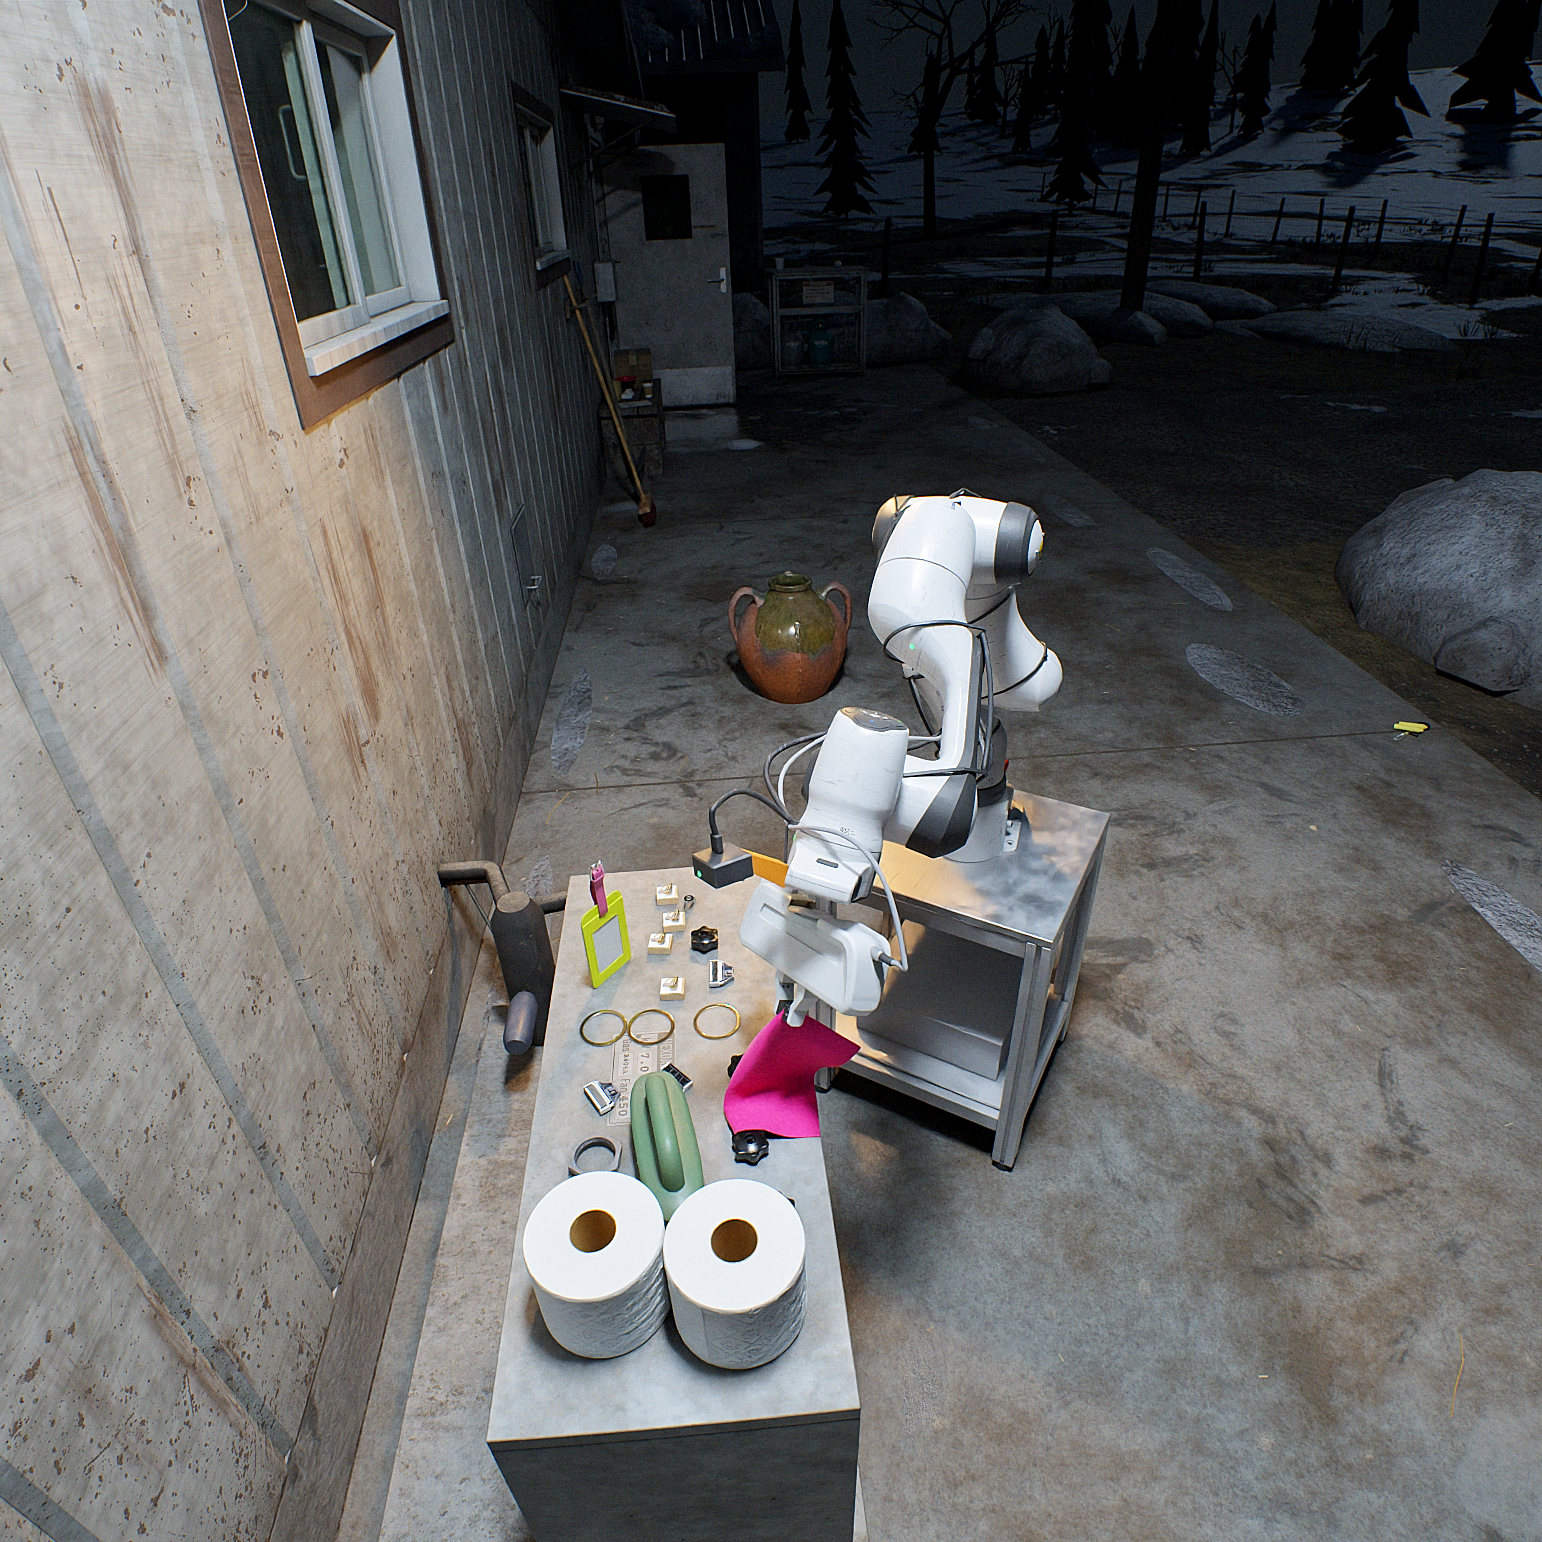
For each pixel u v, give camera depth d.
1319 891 2.397
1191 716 3.206
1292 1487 1.272
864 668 3.599
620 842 2.685
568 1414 0.748
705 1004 1.142
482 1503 1.183
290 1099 1.269
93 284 0.939
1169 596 4.136
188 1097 1.027
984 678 1.426
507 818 2.729
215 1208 1.058
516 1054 1.667
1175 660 3.583
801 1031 0.961
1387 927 2.269
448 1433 1.258
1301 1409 1.361
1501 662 3.218
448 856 2.108
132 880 0.960
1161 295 12.576
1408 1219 1.615
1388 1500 1.247
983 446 6.612
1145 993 2.119
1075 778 2.895
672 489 5.871
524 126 3.957
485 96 2.991
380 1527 1.270
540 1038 1.847
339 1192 1.396
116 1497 0.827
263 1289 1.145
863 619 4.006
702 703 3.396
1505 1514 1.216
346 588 1.610
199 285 1.157
